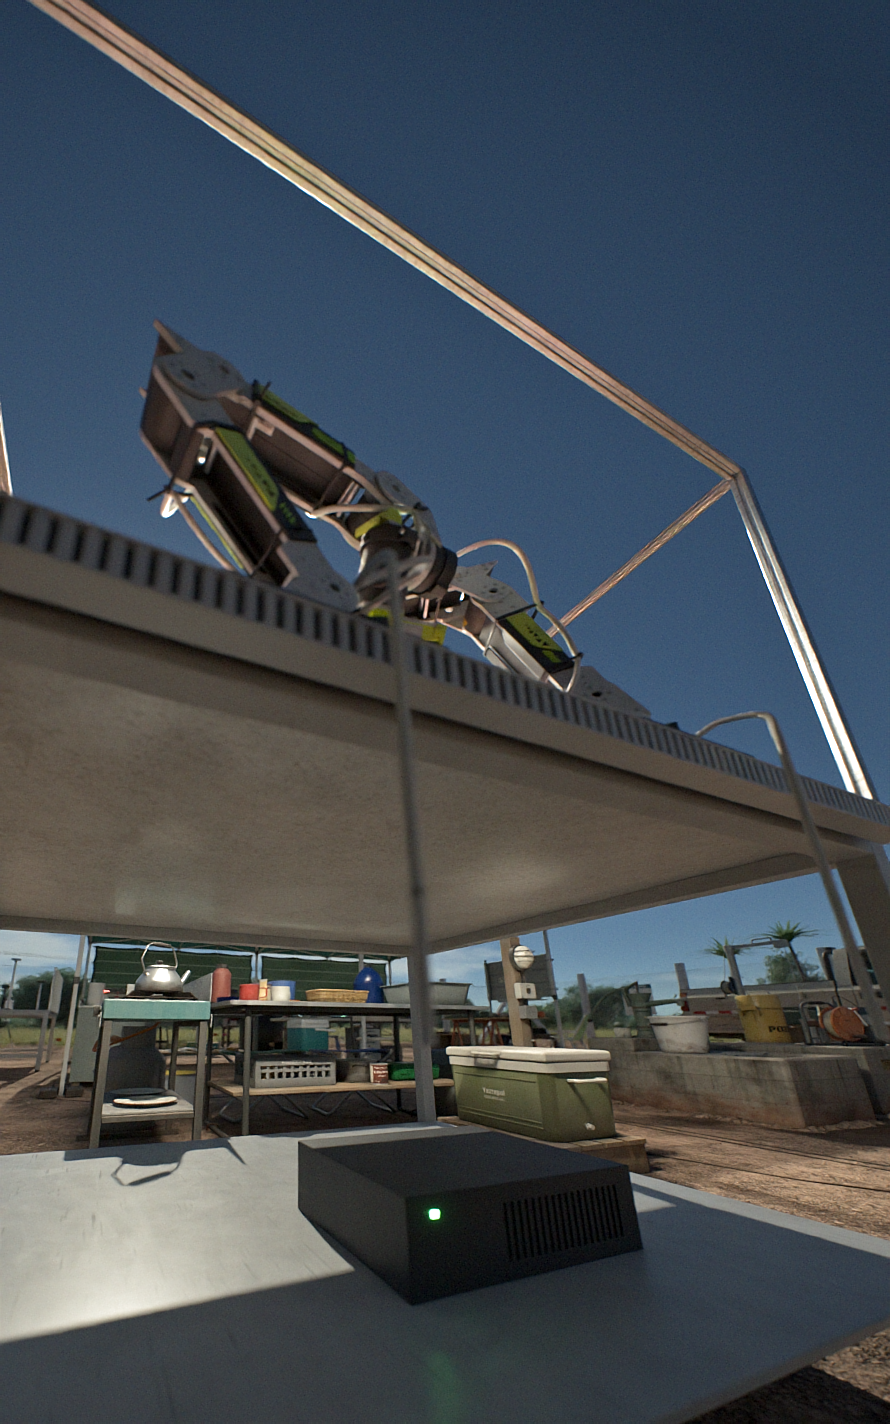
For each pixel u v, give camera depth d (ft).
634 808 1.648
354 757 1.514
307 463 1.787
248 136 1.761
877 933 2.030
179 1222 2.141
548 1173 1.861
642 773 1.475
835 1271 1.725
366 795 1.761
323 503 1.901
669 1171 4.951
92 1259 1.797
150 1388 1.155
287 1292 1.576
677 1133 6.751
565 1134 4.792
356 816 1.936
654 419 2.574
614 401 2.492
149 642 0.991
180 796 1.773
